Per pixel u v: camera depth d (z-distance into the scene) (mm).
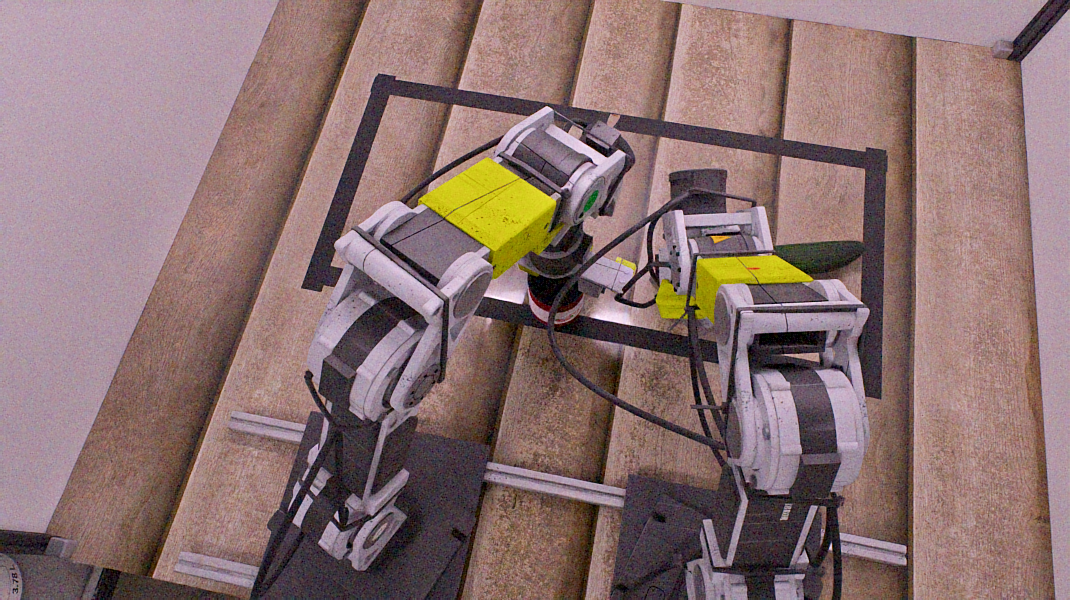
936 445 770
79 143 696
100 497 758
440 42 985
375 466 525
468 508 725
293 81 962
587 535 739
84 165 707
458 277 422
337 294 452
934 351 810
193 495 758
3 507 684
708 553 544
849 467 416
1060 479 736
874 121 929
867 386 795
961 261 852
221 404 795
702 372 535
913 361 806
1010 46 950
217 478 764
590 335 821
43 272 680
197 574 709
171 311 838
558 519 745
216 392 800
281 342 822
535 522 744
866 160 906
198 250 867
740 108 938
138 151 781
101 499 757
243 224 880
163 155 824
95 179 725
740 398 432
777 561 531
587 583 721
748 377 433
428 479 736
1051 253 819
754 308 425
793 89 949
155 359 816
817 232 869
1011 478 757
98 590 1397
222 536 742
